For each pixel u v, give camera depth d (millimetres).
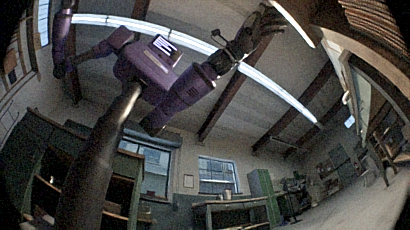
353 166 2841
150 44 919
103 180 298
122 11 1396
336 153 3946
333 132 4359
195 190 2676
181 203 2324
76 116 2169
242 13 1691
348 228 304
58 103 1928
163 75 851
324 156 4571
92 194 234
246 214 2701
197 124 3650
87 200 209
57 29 212
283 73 2579
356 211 423
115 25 1306
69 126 1906
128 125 2621
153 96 834
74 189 191
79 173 229
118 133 440
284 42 2034
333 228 495
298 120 3837
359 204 490
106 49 592
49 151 443
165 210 2072
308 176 5128
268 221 2058
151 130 585
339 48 902
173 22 1765
